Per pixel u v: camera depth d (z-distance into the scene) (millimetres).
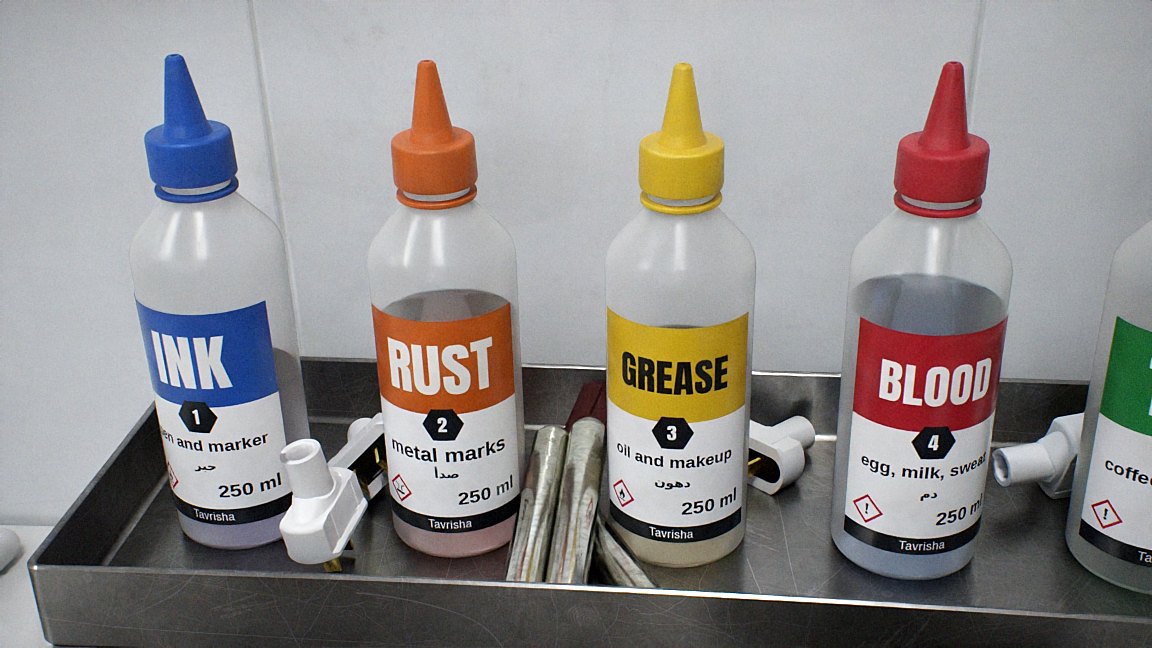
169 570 480
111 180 624
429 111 471
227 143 488
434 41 578
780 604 460
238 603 483
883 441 491
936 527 502
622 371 494
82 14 590
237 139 608
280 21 582
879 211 593
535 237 615
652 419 494
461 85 586
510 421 516
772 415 607
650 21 565
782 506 562
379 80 589
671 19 564
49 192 630
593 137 591
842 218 596
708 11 561
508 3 568
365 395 624
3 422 691
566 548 500
